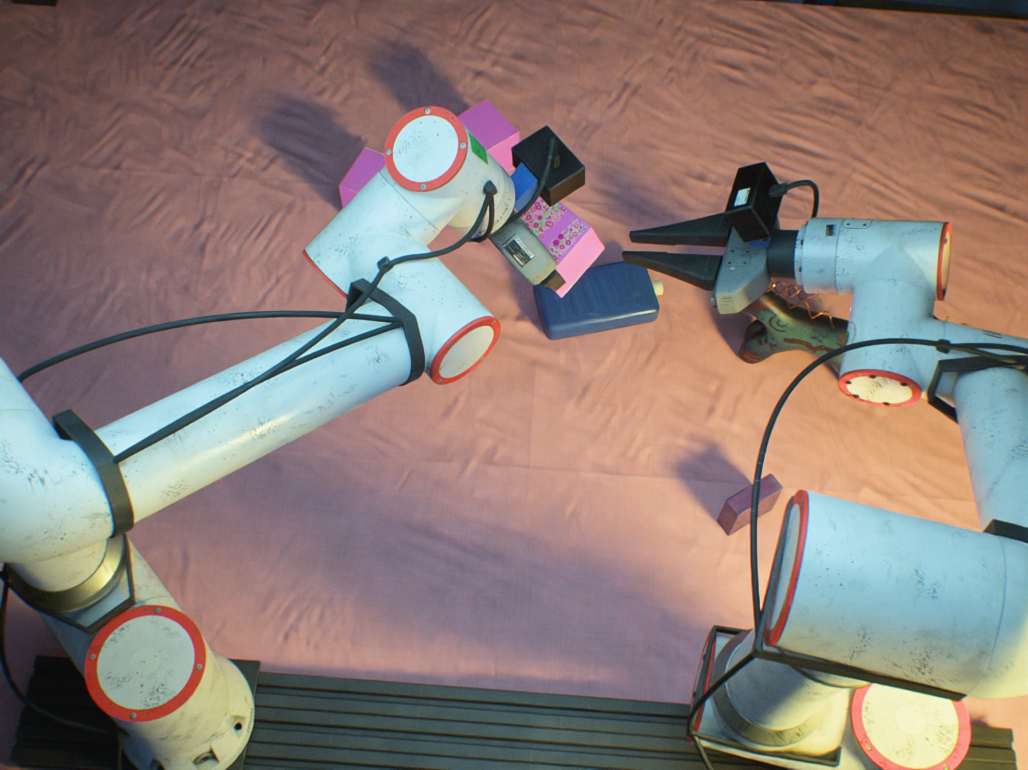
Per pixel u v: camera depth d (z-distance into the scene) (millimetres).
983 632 857
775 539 1608
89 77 1946
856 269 1274
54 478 905
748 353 1703
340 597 1553
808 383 1720
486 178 1167
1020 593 861
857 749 1239
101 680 1236
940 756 1224
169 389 1687
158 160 1872
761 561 1593
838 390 1717
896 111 1962
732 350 1742
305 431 1041
